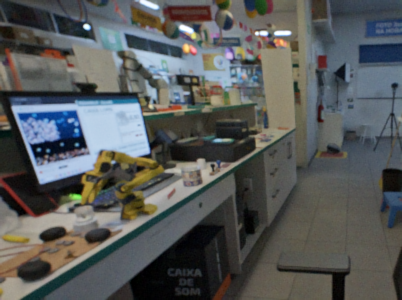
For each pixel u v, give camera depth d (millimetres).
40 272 686
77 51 1438
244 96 8991
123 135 1359
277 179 2686
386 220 2658
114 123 1310
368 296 1690
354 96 6920
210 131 2716
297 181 3819
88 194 860
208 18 4950
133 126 1415
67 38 6398
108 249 834
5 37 5259
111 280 867
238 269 1886
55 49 5929
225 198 1582
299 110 4307
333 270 888
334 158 5112
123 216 991
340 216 2745
